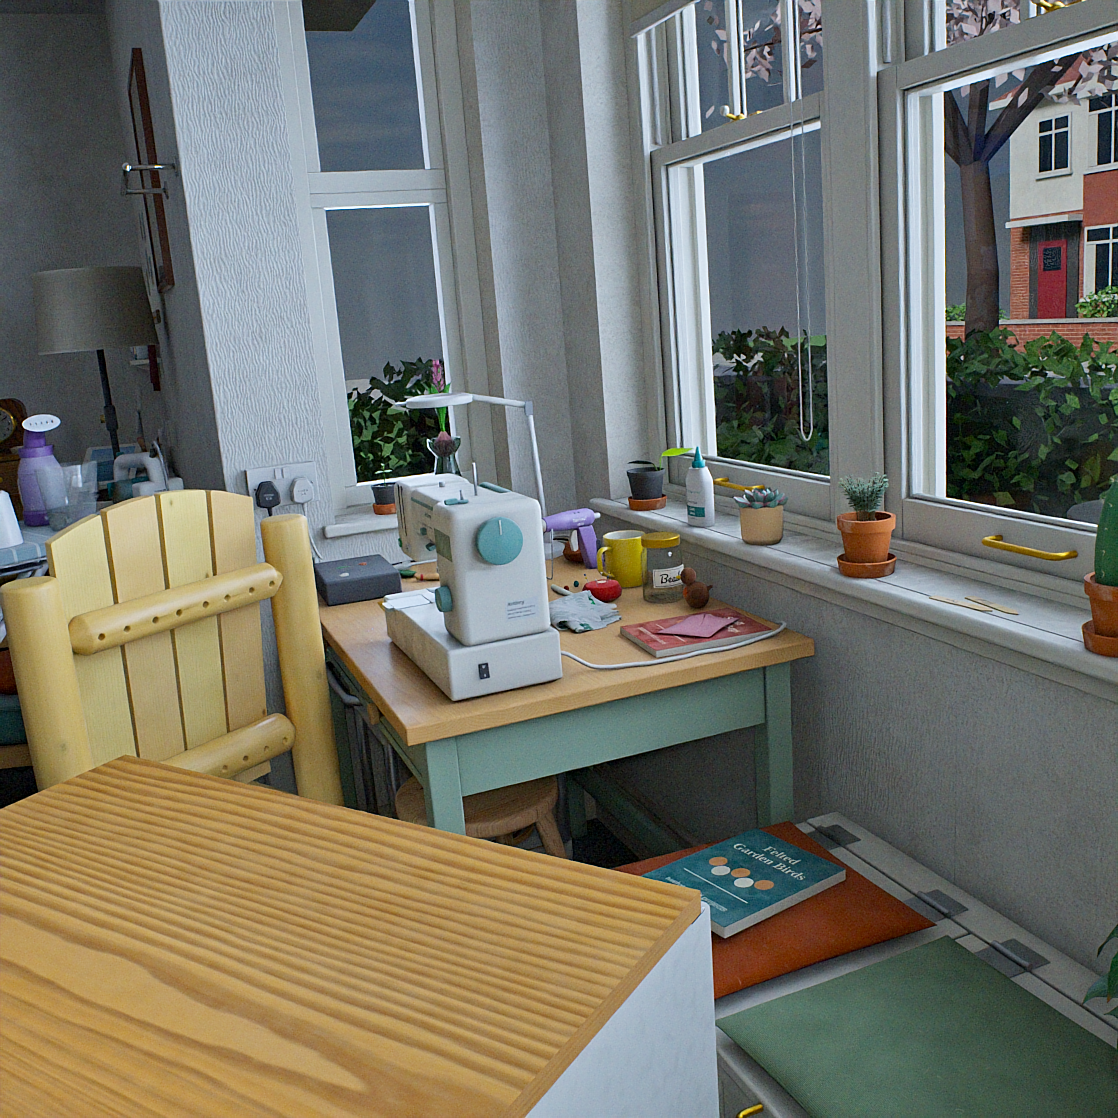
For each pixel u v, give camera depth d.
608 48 2.230
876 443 1.699
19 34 4.140
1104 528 1.179
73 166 4.295
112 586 1.561
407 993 0.796
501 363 2.472
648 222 2.272
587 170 2.265
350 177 2.397
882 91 1.582
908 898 1.469
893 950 1.356
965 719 1.455
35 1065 0.741
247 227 2.211
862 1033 1.137
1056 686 1.296
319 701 1.814
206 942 0.883
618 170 2.286
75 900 0.966
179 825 1.103
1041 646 1.261
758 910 1.357
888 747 1.622
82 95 4.262
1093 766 1.261
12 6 4.033
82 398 4.461
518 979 0.803
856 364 1.710
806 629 1.778
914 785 1.578
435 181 2.471
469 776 1.530
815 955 1.320
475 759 1.529
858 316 1.687
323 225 2.394
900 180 1.586
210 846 1.052
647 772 2.465
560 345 2.519
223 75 2.142
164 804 1.157
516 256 2.440
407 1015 0.770
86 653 1.483
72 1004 0.810
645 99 2.220
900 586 1.535
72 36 4.211
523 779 1.564
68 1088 0.716
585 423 2.482
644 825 2.259
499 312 2.448
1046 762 1.330
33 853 1.064
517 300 2.460
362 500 2.537
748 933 1.347
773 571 1.819
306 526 1.771
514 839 2.329
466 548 1.482
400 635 1.760
